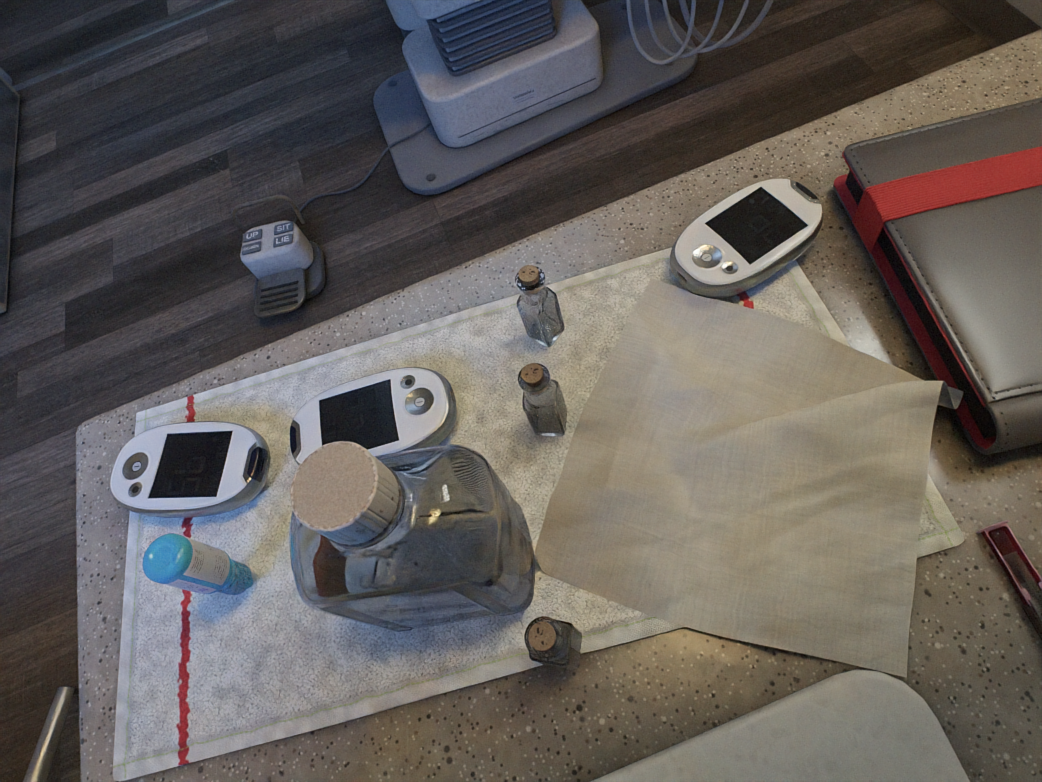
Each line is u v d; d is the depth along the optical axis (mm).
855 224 410
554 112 1778
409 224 1718
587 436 378
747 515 343
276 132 1986
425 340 430
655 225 447
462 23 1548
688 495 353
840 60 1733
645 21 1891
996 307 338
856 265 407
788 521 339
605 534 351
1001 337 330
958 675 299
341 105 1993
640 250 440
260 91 2096
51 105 2275
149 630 370
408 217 1730
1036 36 470
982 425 336
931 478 341
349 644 348
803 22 1824
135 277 1802
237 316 1673
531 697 326
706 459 350
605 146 1729
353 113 1965
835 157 449
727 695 312
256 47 2216
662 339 393
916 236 366
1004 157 379
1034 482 332
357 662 343
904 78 1667
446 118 1678
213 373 453
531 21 1599
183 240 1837
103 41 2413
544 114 1781
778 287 404
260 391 434
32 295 1841
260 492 399
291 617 360
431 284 456
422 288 456
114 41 2399
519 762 313
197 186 1934
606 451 371
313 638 353
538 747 315
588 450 374
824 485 339
